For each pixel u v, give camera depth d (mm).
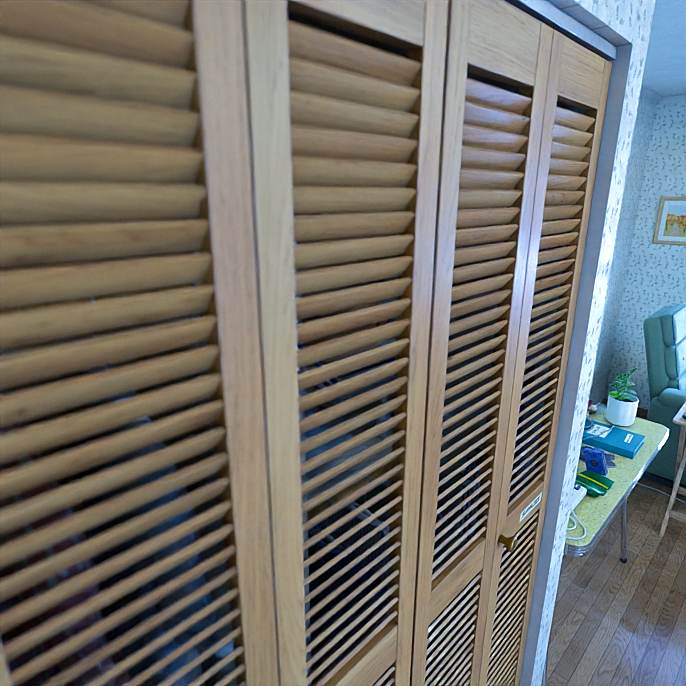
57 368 361
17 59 301
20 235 317
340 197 521
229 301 440
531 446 1113
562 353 1119
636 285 3718
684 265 3474
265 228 451
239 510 502
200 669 751
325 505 1138
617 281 3628
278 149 443
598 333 1185
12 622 373
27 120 315
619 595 2164
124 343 385
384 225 589
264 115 425
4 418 343
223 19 381
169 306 410
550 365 1128
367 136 524
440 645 978
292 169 470
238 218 428
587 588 2202
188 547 472
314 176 497
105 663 498
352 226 548
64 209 341
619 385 2122
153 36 353
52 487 507
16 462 512
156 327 401
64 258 352
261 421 498
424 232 631
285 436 527
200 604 565
